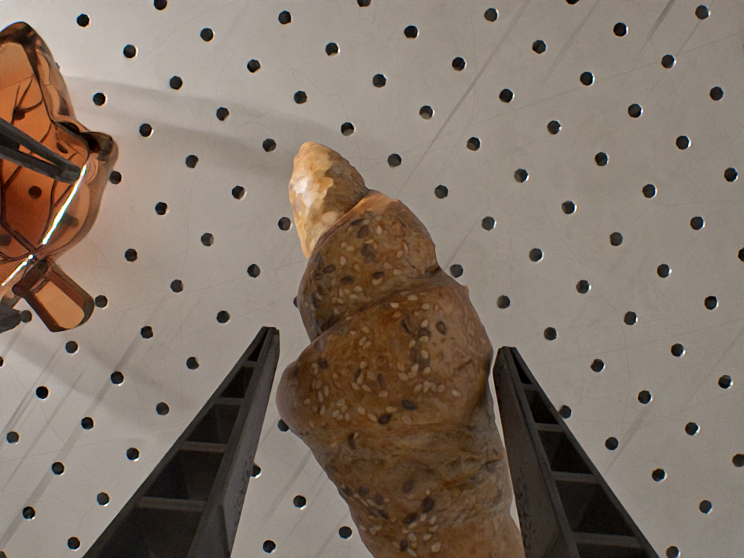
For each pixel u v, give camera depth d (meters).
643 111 0.234
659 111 0.234
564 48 0.234
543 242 0.237
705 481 0.238
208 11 0.238
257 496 0.244
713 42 0.232
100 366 0.245
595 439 0.239
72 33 0.240
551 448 0.128
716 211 0.234
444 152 0.237
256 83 0.239
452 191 0.238
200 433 0.120
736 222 0.234
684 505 0.239
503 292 0.238
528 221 0.237
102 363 0.245
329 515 0.244
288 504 0.244
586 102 0.235
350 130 0.250
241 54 0.238
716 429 0.237
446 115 0.237
